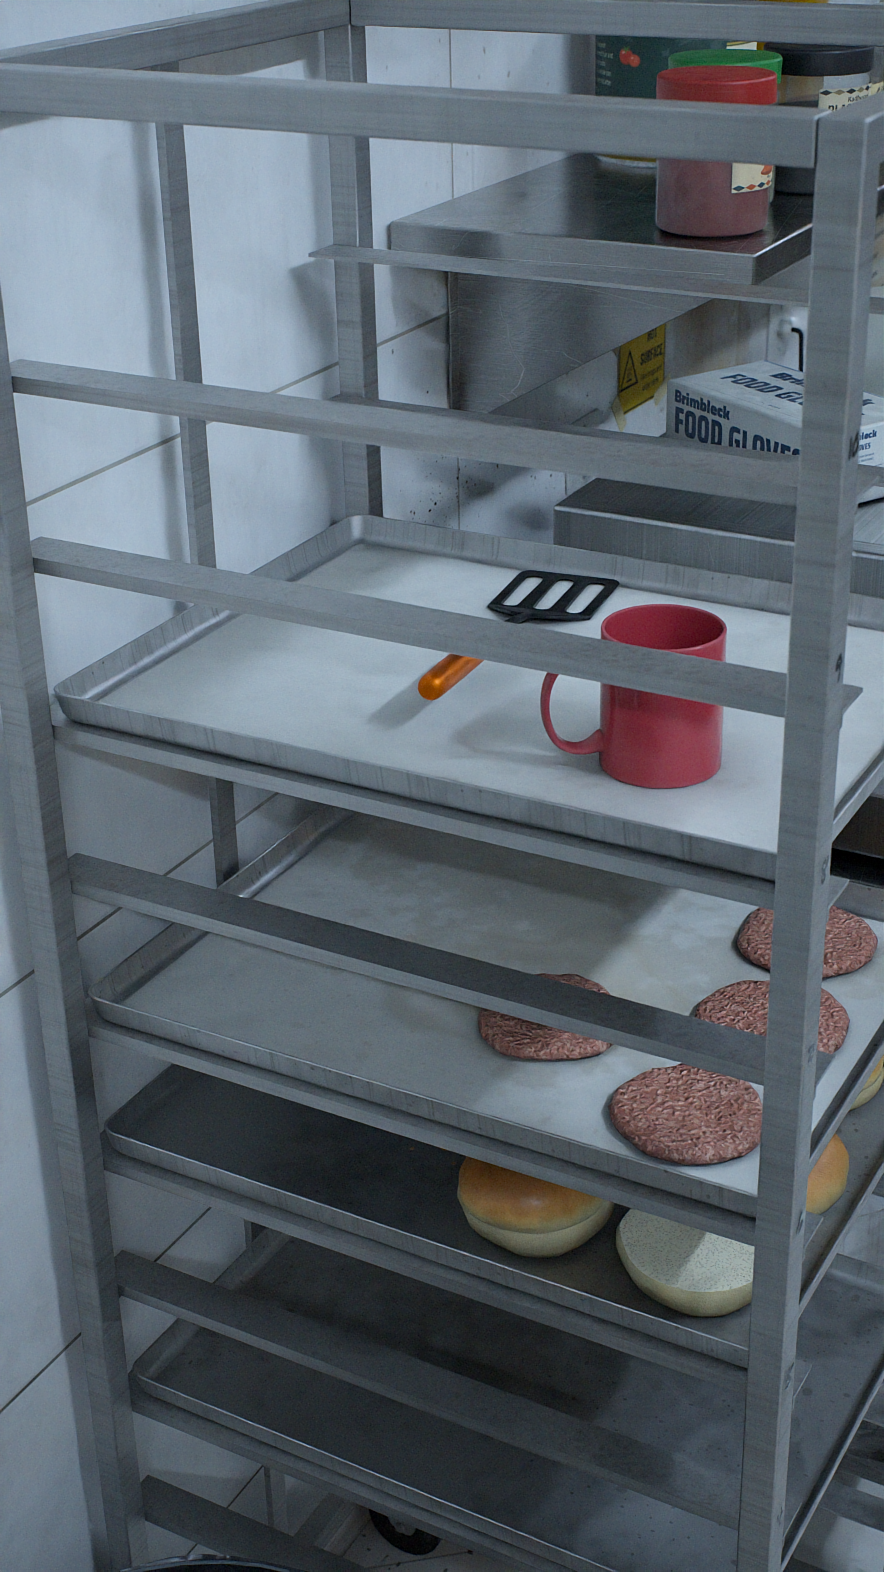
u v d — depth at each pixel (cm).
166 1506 178.9
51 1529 174.5
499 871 175.6
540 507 219.0
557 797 132.5
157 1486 181.0
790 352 278.3
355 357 172.1
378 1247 151.4
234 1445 168.4
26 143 137.5
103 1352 167.6
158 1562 155.7
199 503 157.9
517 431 120.5
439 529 173.8
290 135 164.4
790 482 110.9
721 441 186.2
